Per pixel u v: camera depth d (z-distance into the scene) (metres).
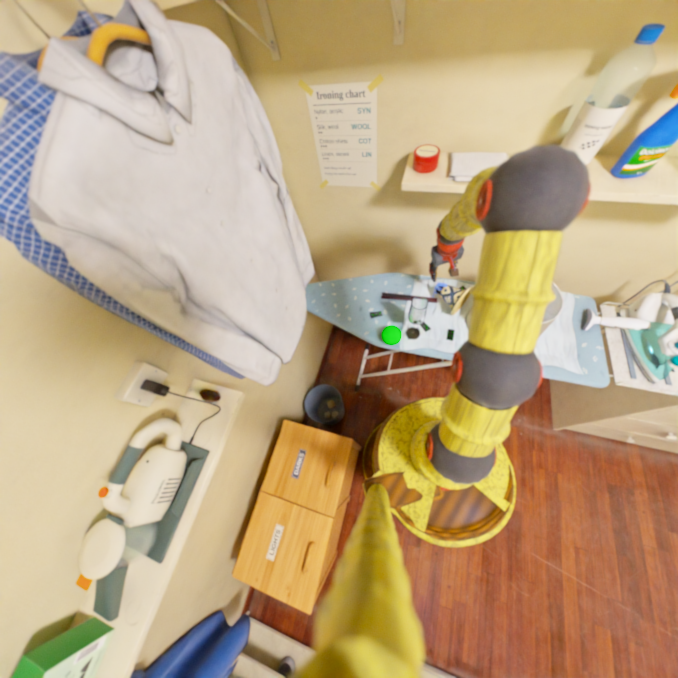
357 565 0.142
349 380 1.840
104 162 0.275
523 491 1.382
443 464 0.456
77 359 0.434
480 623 1.172
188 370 0.687
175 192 0.387
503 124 0.638
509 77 0.558
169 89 0.321
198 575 0.877
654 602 1.106
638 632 1.073
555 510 1.320
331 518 0.960
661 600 1.105
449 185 0.662
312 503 0.993
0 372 0.346
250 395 1.018
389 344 0.971
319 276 1.482
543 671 1.069
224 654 0.823
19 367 0.364
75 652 0.410
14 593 0.397
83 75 0.245
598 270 0.936
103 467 0.507
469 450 0.413
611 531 1.243
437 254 0.770
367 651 0.073
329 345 1.953
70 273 0.330
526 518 1.326
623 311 0.872
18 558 0.396
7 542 0.380
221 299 0.485
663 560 1.163
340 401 1.776
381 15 0.527
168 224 0.381
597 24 0.460
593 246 0.859
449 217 0.538
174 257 0.370
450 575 1.271
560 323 0.900
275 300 0.717
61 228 0.249
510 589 1.209
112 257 0.298
